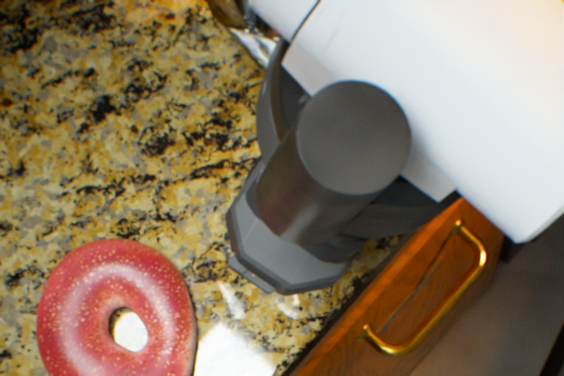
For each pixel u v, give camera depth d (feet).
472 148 1.669
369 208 1.933
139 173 3.044
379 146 1.612
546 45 1.643
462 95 1.645
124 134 3.057
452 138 1.673
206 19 3.078
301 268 2.283
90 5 3.097
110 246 2.947
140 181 3.042
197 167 3.038
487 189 1.694
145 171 3.044
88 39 3.087
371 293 3.722
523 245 5.906
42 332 2.934
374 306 3.792
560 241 6.013
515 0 1.648
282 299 2.993
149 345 2.936
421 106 1.667
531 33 1.642
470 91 1.642
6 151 3.067
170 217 3.028
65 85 3.078
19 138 3.069
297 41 1.711
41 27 3.097
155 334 2.933
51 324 2.924
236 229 2.279
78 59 3.083
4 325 3.020
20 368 3.007
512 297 5.995
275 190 1.771
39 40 3.094
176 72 3.067
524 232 1.710
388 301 3.918
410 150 1.616
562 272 5.996
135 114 3.061
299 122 1.603
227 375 2.979
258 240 2.278
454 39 1.632
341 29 1.658
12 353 3.012
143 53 3.076
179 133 3.050
